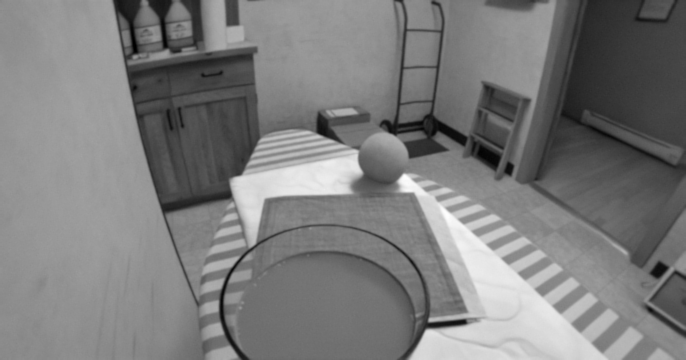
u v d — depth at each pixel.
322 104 2.477
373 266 0.170
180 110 1.569
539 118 1.979
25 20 0.220
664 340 1.115
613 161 2.687
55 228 0.221
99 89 0.388
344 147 0.603
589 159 2.687
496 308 0.298
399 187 0.485
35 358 0.164
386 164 0.447
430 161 2.495
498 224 0.419
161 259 0.612
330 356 0.125
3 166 0.173
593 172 2.466
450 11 2.497
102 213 0.338
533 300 0.304
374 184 0.490
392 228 0.397
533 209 1.980
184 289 0.785
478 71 2.405
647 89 2.780
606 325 0.272
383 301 0.151
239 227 0.401
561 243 1.691
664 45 2.562
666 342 1.107
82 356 0.212
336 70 2.386
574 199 2.092
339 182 0.492
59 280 0.210
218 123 1.706
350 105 2.583
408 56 2.578
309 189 0.474
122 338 0.300
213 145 1.752
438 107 2.957
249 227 0.397
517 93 2.071
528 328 0.275
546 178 2.338
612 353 0.245
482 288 0.321
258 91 2.215
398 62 2.568
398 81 2.658
